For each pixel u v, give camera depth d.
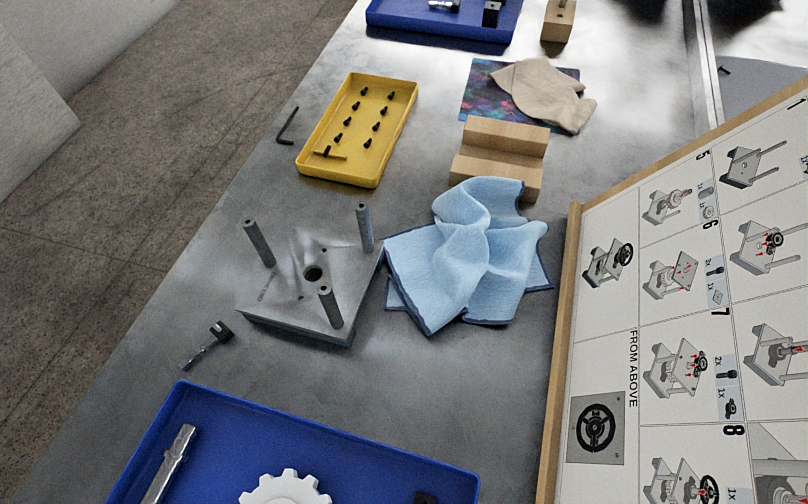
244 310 0.533
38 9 1.980
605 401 0.431
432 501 0.436
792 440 0.286
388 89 0.826
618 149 0.726
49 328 1.499
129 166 1.932
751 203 0.396
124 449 0.482
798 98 0.407
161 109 2.150
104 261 1.650
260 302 0.538
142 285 1.587
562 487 0.426
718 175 0.444
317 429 0.485
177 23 2.599
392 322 0.560
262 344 0.548
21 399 1.364
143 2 2.491
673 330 0.403
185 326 0.564
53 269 1.635
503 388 0.510
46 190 1.862
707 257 0.409
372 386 0.515
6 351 1.455
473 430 0.485
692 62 0.831
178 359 0.539
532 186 0.638
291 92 2.201
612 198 0.579
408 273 0.585
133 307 1.537
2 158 1.792
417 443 0.479
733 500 0.299
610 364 0.447
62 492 0.460
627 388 0.416
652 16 0.953
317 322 0.521
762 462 0.295
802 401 0.292
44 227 1.749
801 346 0.308
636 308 0.453
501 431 0.483
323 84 0.844
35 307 1.546
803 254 0.336
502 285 0.559
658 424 0.372
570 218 0.619
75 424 0.498
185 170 1.910
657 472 0.353
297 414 0.499
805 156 0.373
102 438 0.489
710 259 0.405
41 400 1.361
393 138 0.718
